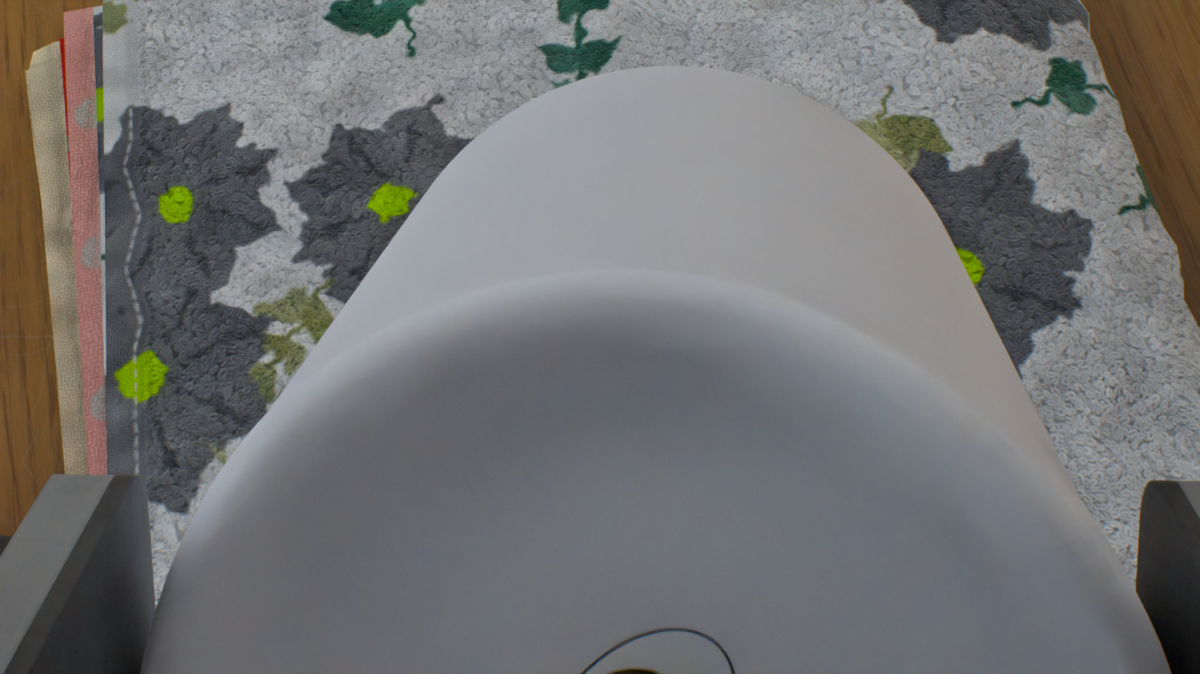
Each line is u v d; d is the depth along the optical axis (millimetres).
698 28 441
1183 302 399
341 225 427
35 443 444
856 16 438
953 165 417
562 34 445
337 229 427
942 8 437
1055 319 398
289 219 430
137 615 172
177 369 415
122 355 418
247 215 431
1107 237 406
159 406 411
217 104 446
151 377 415
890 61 431
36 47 497
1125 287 400
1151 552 165
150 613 177
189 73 451
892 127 424
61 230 460
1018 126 421
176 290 424
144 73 453
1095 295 400
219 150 440
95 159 453
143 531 175
